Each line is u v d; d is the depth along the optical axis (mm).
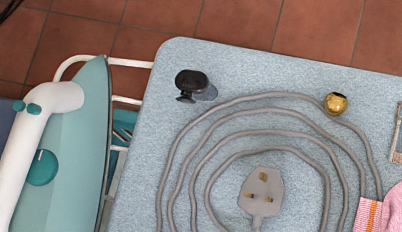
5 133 1753
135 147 874
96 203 863
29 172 815
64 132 832
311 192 832
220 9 1848
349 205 823
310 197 831
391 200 802
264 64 881
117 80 1833
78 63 1859
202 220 840
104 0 1898
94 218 860
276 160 848
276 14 1825
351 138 843
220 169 847
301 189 835
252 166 850
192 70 833
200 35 1836
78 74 864
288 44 1799
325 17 1806
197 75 829
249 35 1819
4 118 1763
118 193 863
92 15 1891
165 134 874
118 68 1841
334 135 847
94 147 862
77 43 1875
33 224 805
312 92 864
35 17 1911
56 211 810
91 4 1900
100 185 871
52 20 1902
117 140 1711
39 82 1859
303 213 827
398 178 824
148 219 849
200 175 855
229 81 881
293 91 868
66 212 817
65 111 832
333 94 835
